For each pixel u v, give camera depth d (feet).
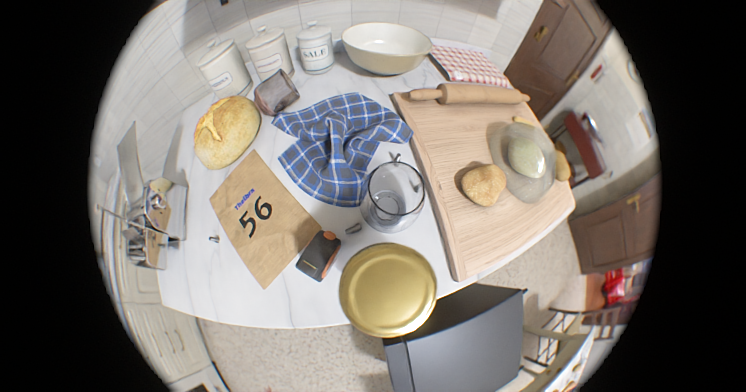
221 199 0.927
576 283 3.074
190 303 0.619
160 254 0.490
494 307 1.414
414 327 0.396
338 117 0.962
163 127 1.229
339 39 1.389
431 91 1.095
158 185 0.575
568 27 0.775
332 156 0.860
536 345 2.420
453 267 0.842
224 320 0.646
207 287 0.706
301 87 1.305
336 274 0.846
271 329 2.713
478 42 1.620
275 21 1.018
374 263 0.455
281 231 0.898
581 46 0.963
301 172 1.027
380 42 1.421
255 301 0.739
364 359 2.649
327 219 0.945
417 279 0.444
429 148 1.063
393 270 0.450
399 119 1.082
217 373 1.487
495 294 1.715
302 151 1.077
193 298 0.644
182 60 0.755
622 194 1.596
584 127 2.601
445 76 1.473
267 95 0.944
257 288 0.770
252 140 1.039
